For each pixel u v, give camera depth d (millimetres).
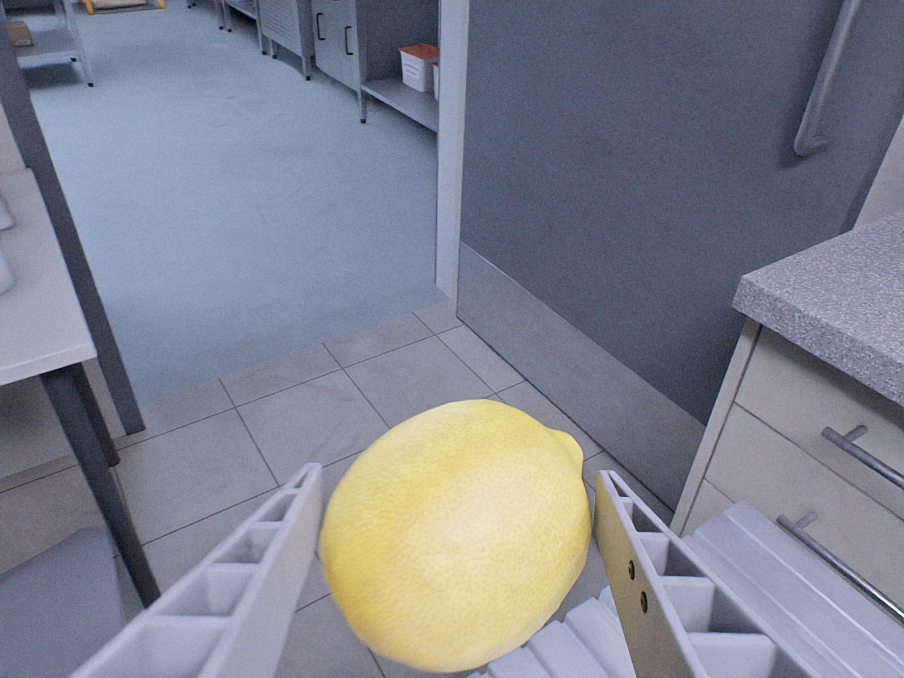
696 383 1380
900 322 650
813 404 733
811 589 530
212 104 3901
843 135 979
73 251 1427
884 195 1147
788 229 1099
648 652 115
